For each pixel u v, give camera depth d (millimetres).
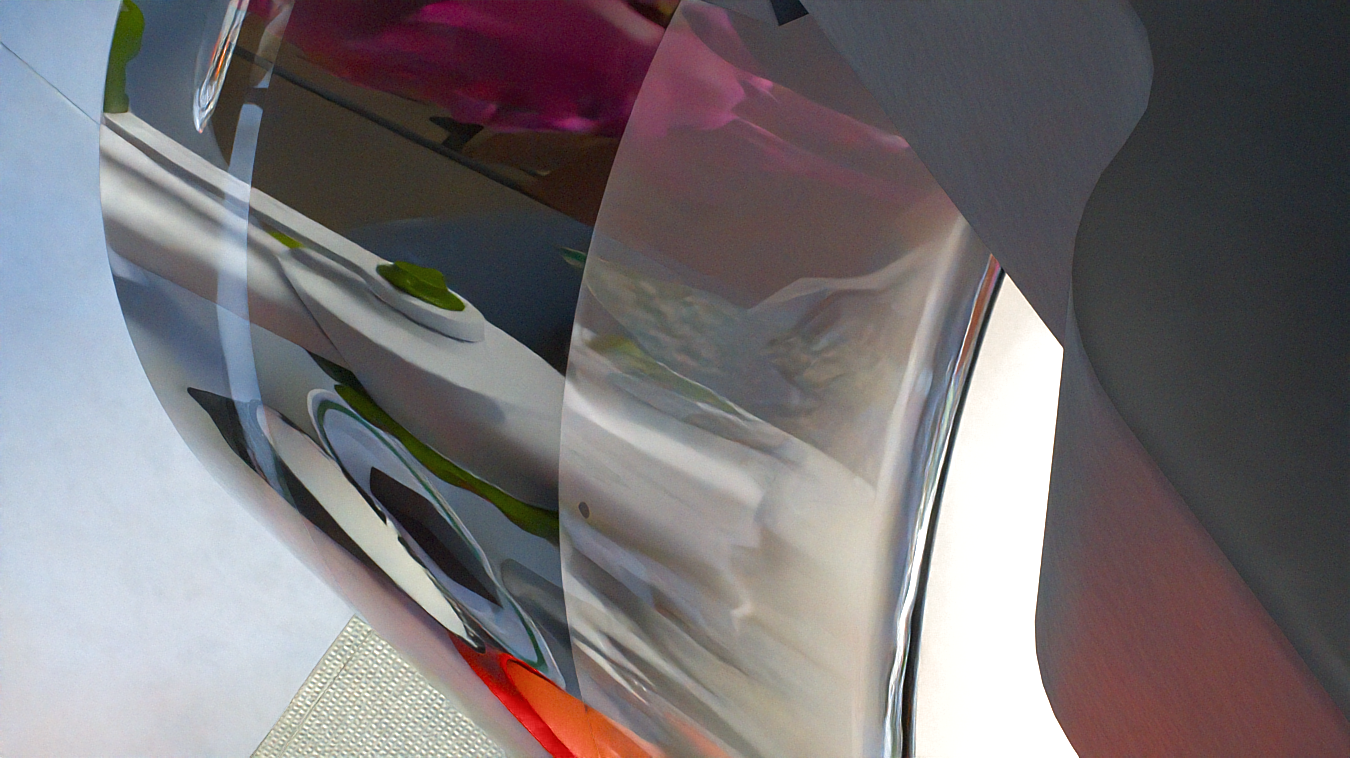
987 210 51
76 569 412
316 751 375
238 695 418
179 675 419
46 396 394
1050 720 121
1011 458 114
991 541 115
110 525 405
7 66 362
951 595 114
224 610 408
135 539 405
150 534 404
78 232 375
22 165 371
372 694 366
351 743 372
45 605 418
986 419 112
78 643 421
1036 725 120
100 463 398
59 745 435
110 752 433
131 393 389
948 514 113
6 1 356
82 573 412
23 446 400
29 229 377
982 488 114
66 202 373
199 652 415
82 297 381
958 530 113
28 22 357
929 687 115
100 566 410
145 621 414
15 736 437
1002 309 111
